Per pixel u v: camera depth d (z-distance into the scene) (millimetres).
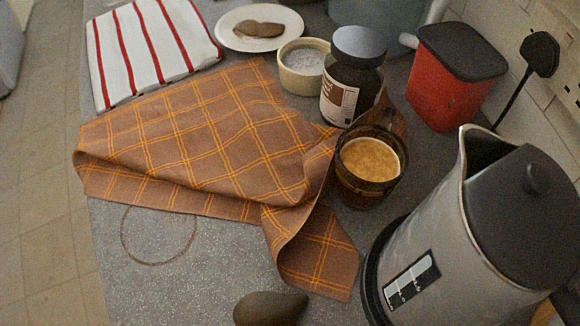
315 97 532
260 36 582
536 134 433
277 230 425
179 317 411
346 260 431
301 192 441
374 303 401
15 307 1296
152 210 462
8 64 1658
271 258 438
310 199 459
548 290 205
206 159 484
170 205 462
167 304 416
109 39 599
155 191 470
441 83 432
